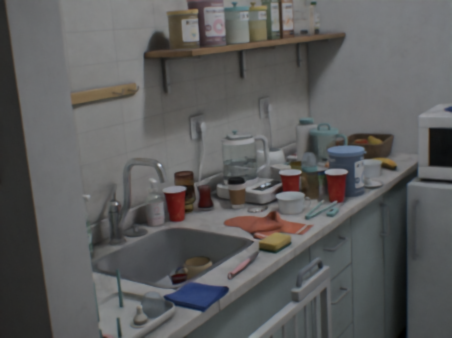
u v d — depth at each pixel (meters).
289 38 2.500
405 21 2.717
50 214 0.985
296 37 2.581
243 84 2.556
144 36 2.036
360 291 2.251
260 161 2.443
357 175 2.174
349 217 2.116
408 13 2.702
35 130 0.949
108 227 1.934
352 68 2.908
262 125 2.707
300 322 1.856
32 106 0.941
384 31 2.781
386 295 2.495
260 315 1.651
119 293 1.421
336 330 2.090
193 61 2.265
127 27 1.967
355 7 2.834
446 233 2.278
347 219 2.103
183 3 2.193
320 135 2.455
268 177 2.439
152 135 2.104
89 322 1.073
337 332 2.099
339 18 2.890
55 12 0.965
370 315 2.356
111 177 1.955
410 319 2.440
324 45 2.964
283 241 1.735
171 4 2.139
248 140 2.236
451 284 2.310
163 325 1.339
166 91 2.135
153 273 1.930
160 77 2.118
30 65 0.933
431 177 2.311
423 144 2.299
